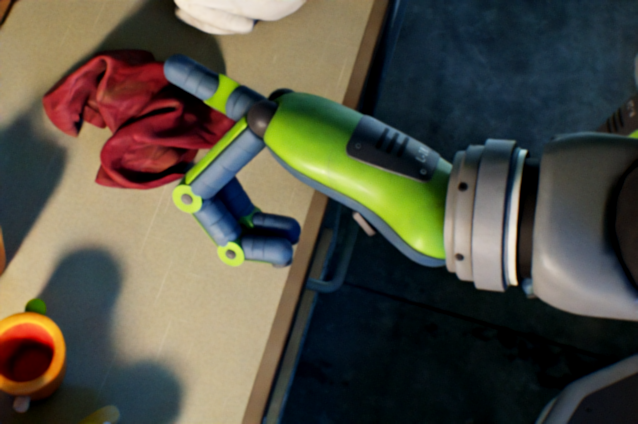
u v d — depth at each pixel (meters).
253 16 0.811
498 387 1.553
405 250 0.435
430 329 1.603
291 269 0.733
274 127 0.454
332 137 0.446
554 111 1.795
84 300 0.725
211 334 0.710
